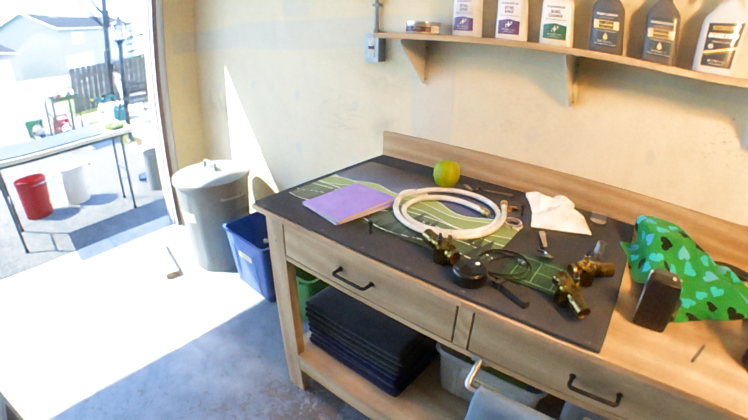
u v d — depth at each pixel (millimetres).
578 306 690
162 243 2493
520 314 737
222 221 2150
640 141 1045
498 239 1011
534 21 1134
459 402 1240
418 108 1533
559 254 946
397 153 1649
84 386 1365
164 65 2267
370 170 1481
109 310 1858
